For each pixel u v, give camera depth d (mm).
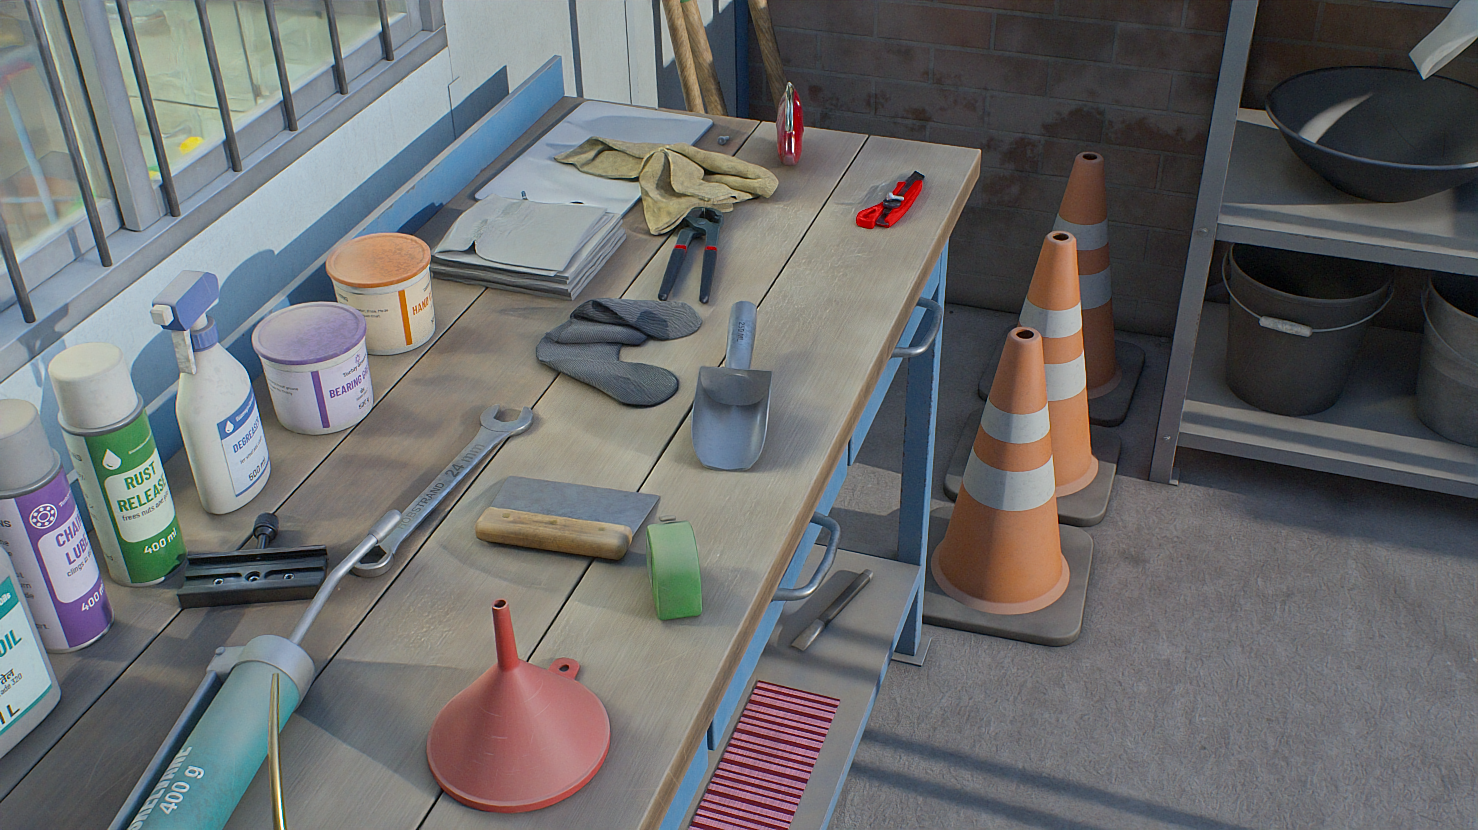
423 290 1619
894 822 2213
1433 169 2418
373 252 1629
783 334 1654
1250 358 2794
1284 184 2650
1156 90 2978
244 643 1271
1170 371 2719
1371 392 2879
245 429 1396
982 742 2336
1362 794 2241
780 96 3037
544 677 1143
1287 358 2740
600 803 1125
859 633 2250
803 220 1868
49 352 1432
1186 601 2589
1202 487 2845
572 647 1261
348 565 1302
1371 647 2491
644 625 1281
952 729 2359
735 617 1287
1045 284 2631
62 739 1186
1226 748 2318
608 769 1152
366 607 1305
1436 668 2449
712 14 2987
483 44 2127
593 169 1975
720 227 1847
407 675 1237
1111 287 3014
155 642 1274
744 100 3258
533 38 2270
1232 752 2311
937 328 1851
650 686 1222
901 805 2238
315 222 1812
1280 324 2681
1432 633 2515
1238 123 2859
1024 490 2448
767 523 1389
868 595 2318
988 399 2429
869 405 1769
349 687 1227
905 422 2229
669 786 1158
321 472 1464
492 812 1120
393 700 1214
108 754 1173
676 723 1189
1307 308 2660
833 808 2017
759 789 2008
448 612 1298
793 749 2064
